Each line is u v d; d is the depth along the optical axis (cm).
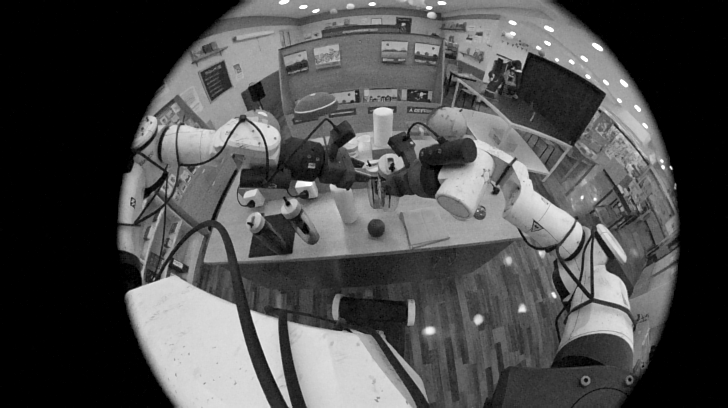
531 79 177.9
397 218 76.9
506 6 99.8
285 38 253.1
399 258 84.5
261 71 223.4
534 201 20.4
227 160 170.9
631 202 125.0
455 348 119.0
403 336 108.4
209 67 80.5
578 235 17.7
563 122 155.7
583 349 6.7
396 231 73.9
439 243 72.4
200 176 122.4
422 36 121.1
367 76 165.4
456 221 78.1
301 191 72.0
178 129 9.7
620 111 189.2
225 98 154.1
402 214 75.4
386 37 120.7
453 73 302.4
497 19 151.4
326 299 132.2
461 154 20.3
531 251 163.9
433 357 115.5
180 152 11.6
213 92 119.2
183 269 103.6
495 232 76.7
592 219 203.8
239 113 207.3
